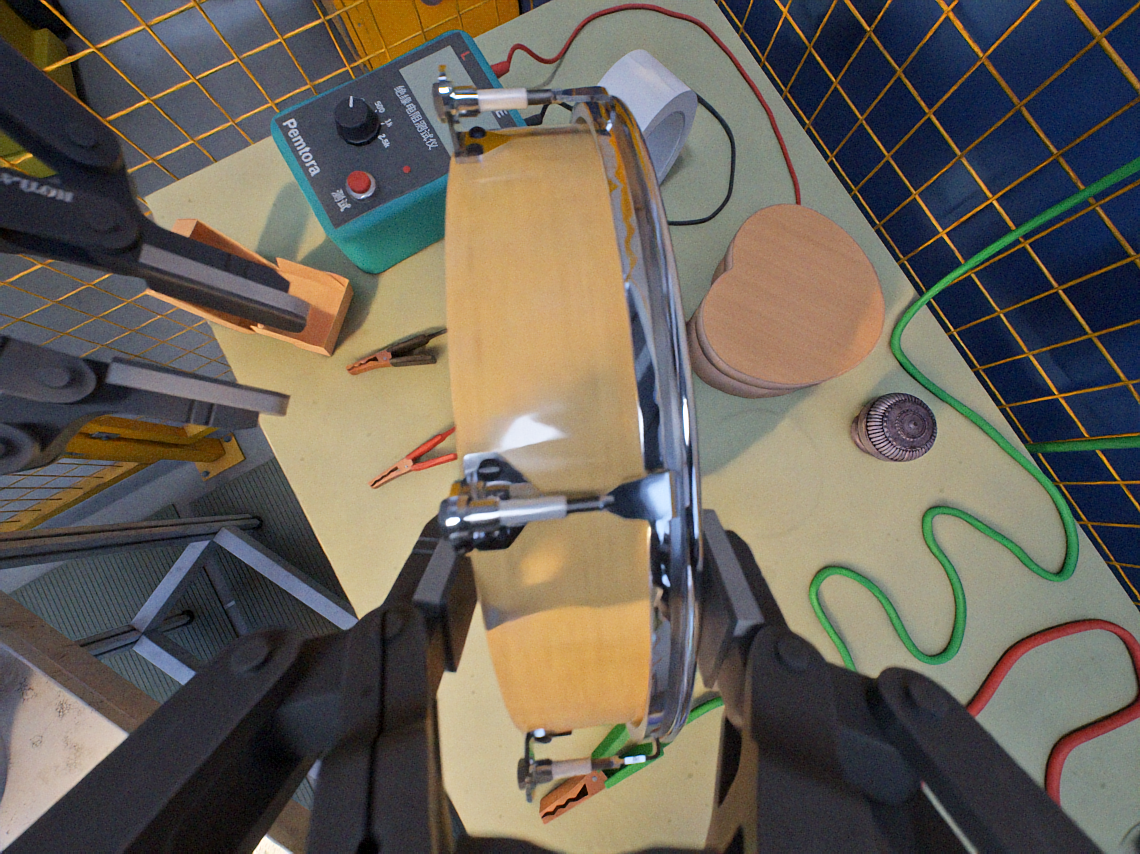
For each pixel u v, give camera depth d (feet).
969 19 1.277
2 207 0.293
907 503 1.210
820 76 1.749
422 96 1.098
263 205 1.275
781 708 0.200
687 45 1.368
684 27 1.375
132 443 2.819
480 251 0.295
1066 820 0.168
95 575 3.468
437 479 1.191
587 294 0.287
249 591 3.478
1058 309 1.445
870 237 1.303
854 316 1.069
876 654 1.160
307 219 1.273
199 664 3.050
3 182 0.293
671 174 1.314
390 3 3.135
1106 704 1.157
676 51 1.364
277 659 0.207
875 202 1.814
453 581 0.261
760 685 0.210
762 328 1.060
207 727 0.178
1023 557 1.178
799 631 1.162
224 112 1.519
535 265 0.292
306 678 0.215
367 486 1.184
